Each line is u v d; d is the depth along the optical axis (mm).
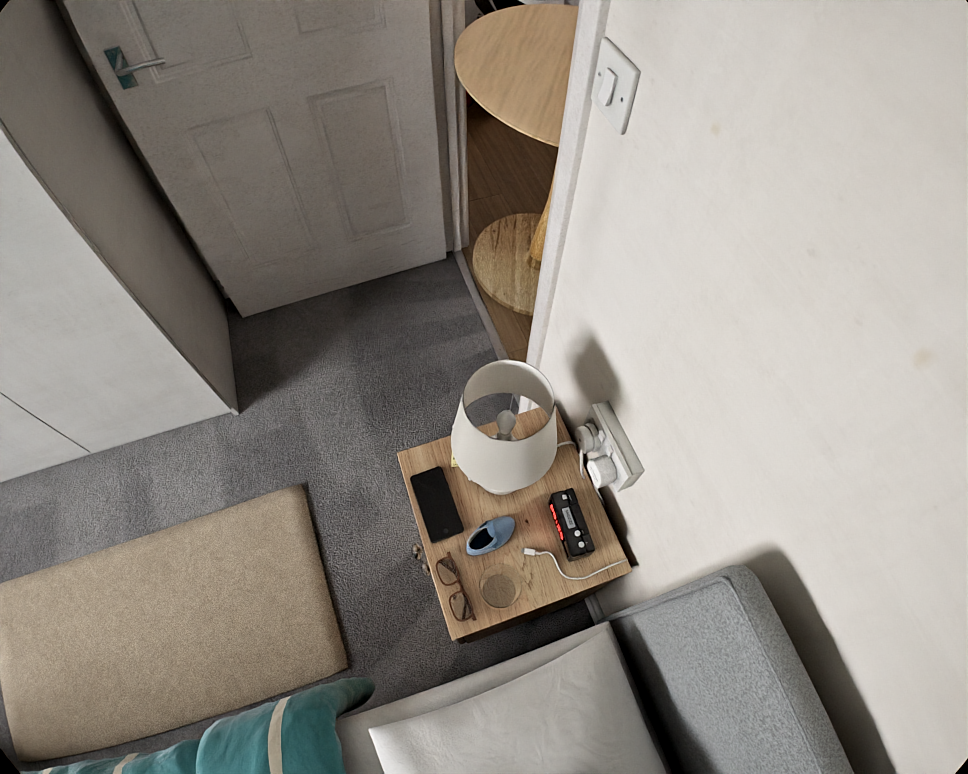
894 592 424
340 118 1468
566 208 855
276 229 1705
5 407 1306
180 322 1464
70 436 1519
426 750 744
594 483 945
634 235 695
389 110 1514
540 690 791
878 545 432
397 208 1828
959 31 244
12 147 794
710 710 656
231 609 1463
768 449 554
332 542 1577
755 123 436
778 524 570
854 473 442
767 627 519
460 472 1120
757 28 396
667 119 552
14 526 1559
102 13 996
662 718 864
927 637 394
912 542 394
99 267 1079
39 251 985
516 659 934
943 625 375
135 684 1346
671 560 880
